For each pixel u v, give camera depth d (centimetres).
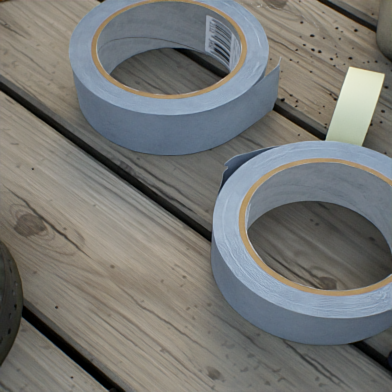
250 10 51.4
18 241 41.6
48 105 46.8
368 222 42.5
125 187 43.6
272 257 41.3
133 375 37.6
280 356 38.2
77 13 51.1
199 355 38.2
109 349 38.3
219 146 45.2
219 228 37.2
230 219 37.4
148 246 41.5
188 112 41.0
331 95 47.4
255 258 36.3
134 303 39.7
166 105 41.3
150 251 41.4
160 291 40.1
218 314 39.4
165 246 41.6
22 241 41.6
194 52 49.6
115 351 38.3
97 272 40.7
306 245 41.7
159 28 47.7
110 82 42.1
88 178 43.9
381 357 39.0
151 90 47.5
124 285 40.3
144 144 43.9
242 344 38.6
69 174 44.0
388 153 45.1
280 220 42.5
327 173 40.4
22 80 47.9
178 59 48.9
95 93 41.7
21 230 42.0
